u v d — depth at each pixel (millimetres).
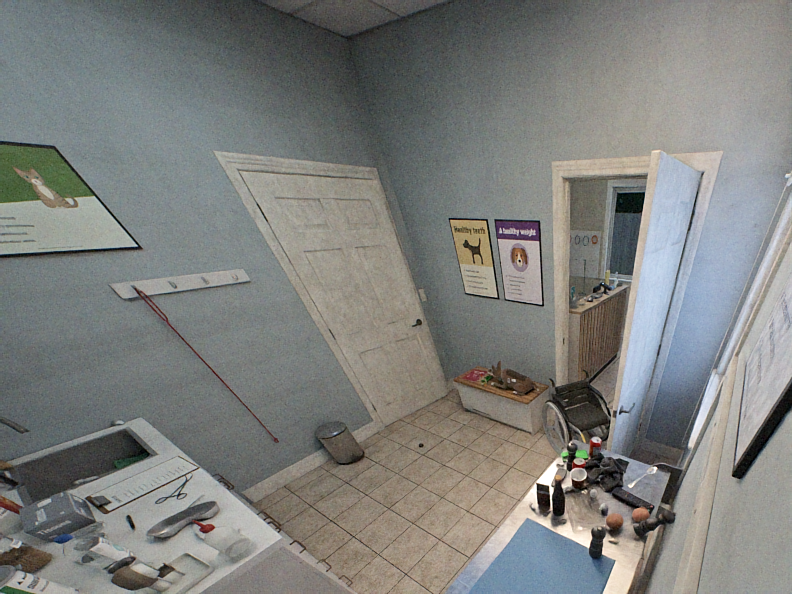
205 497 1233
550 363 2794
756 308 918
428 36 1711
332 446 2516
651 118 1475
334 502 2344
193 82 1501
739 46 1223
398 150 2227
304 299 2173
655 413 2560
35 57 1182
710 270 1741
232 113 1635
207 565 994
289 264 2042
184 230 1626
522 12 1467
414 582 1849
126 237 1476
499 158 1923
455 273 2686
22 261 1288
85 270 1419
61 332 1418
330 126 1996
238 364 1992
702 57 1286
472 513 2270
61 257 1359
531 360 2890
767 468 300
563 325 2484
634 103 1472
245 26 1579
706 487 530
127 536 1085
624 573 1018
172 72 1443
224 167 1663
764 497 278
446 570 1911
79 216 1357
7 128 1180
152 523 1130
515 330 2754
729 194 1506
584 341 3250
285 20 1686
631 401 1935
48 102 1229
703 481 570
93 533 1094
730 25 1203
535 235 2105
